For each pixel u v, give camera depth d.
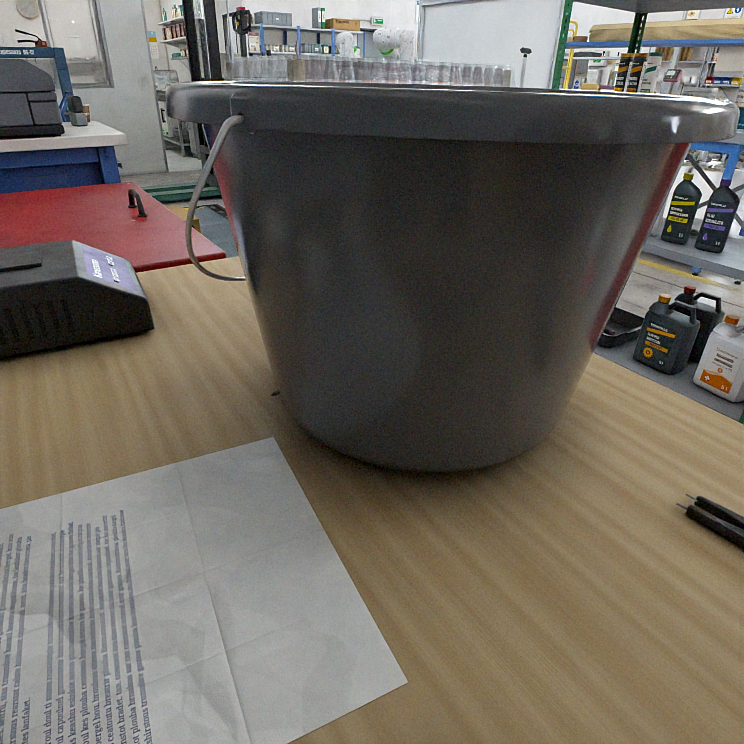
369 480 0.360
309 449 0.388
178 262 0.803
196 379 0.473
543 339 0.286
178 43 8.330
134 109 6.180
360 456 0.349
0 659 0.241
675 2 1.797
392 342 0.279
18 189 1.425
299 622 0.264
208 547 0.305
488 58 4.212
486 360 0.284
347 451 0.352
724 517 0.327
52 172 1.453
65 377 0.471
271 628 0.261
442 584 0.286
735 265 1.677
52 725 0.217
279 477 0.360
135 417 0.418
